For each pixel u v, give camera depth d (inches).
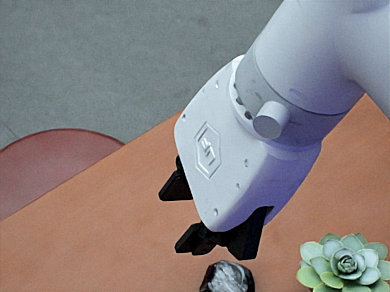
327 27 18.70
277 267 46.56
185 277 46.02
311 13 18.87
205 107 23.96
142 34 117.21
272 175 22.03
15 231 47.61
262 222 23.85
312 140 22.16
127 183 49.94
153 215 48.54
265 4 121.79
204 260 46.73
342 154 51.73
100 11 119.97
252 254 24.16
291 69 19.89
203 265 46.53
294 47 19.56
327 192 49.88
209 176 23.77
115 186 49.77
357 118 53.62
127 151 51.46
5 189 63.34
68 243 47.20
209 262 46.66
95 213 48.53
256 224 23.79
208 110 23.78
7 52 114.36
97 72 112.40
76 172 64.47
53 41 115.91
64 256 46.66
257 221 23.76
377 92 18.70
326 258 42.66
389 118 18.99
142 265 46.43
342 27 18.44
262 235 47.87
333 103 20.36
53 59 113.73
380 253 43.13
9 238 47.30
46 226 47.88
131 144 51.81
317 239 47.78
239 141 22.39
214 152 23.56
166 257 46.79
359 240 43.12
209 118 23.71
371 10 17.93
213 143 23.60
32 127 106.10
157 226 48.07
